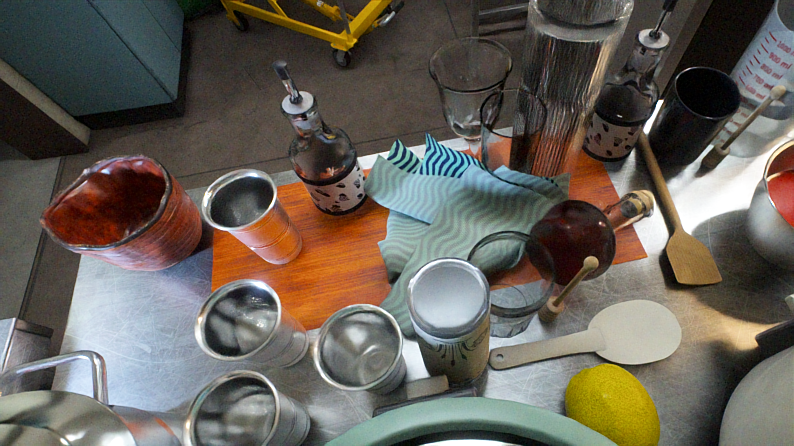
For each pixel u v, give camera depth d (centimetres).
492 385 39.1
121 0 144.6
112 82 153.1
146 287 45.0
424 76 177.9
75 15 132.7
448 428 21.3
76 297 44.8
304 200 49.3
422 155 51.8
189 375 40.6
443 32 190.4
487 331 29.3
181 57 181.6
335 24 195.7
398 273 42.2
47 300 136.8
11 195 156.3
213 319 33.6
